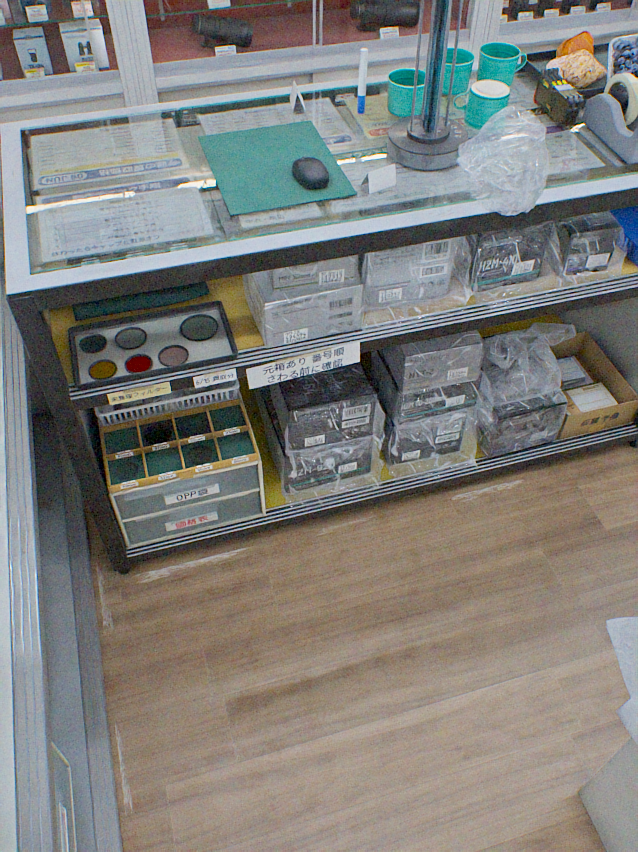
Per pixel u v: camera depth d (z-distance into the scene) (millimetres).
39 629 1168
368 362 2305
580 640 1797
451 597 1870
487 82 1549
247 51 2819
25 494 1340
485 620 1829
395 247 1365
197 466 1710
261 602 1857
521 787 1577
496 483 2106
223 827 1523
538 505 2057
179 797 1560
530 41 2993
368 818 1536
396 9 2885
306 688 1715
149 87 2692
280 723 1662
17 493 1336
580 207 1424
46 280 1228
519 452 2077
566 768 1603
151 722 1661
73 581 1797
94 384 1412
